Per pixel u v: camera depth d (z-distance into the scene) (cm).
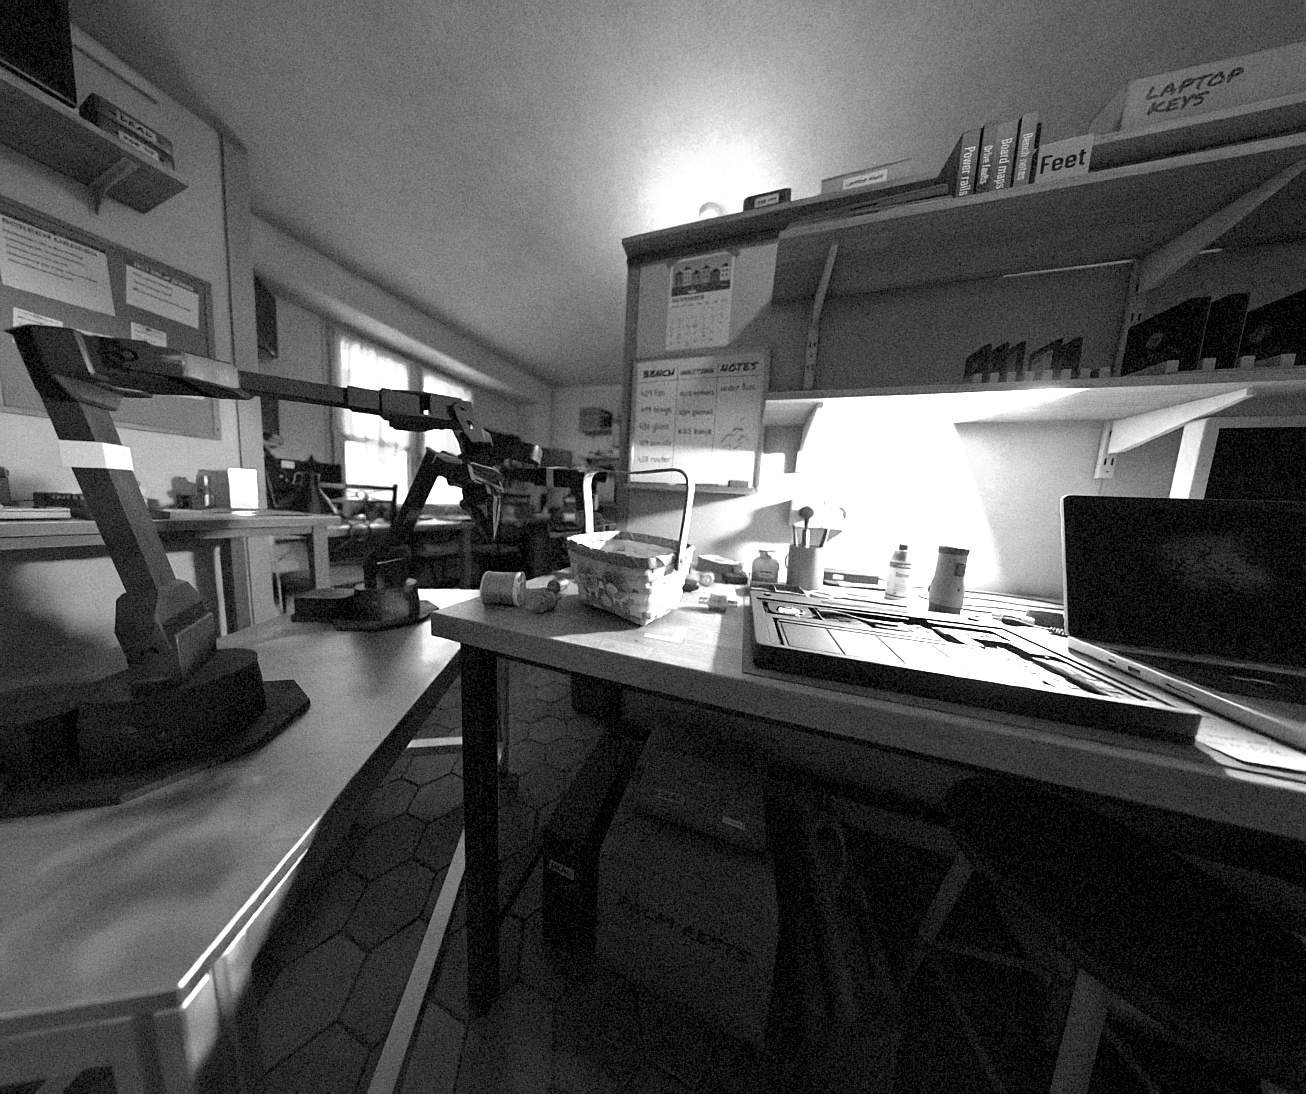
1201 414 56.2
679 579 49.0
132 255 102.0
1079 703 27.3
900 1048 55.8
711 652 39.3
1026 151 59.5
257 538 135.5
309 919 68.8
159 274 107.1
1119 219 58.7
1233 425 54.2
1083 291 71.2
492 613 48.3
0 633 88.1
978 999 61.5
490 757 53.0
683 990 58.8
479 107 108.6
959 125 106.0
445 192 140.7
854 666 32.6
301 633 65.6
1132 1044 56.9
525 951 66.2
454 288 206.2
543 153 122.7
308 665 53.9
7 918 20.7
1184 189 52.6
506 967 63.7
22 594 90.6
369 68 99.2
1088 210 57.4
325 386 40.4
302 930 67.0
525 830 91.4
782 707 32.3
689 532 105.3
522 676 172.4
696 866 60.2
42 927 20.5
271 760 34.7
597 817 69.2
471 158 125.7
